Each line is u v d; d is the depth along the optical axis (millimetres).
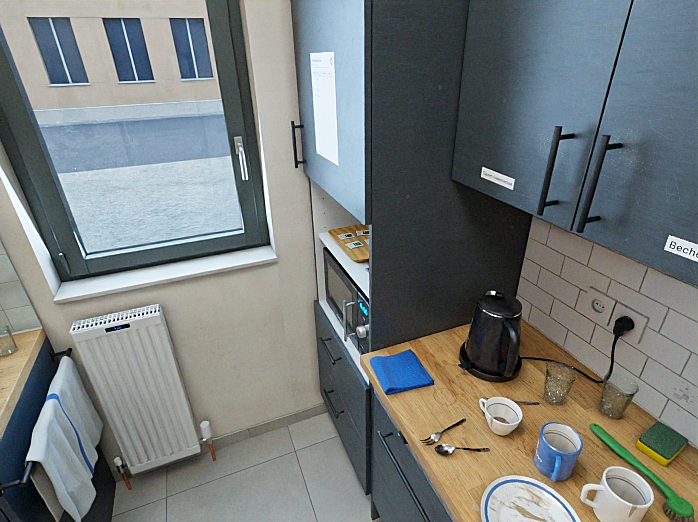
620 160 659
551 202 783
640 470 883
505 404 1027
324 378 1957
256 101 1399
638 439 956
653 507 839
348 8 908
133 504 1784
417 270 1209
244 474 1895
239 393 1925
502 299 1135
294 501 1776
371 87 921
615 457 940
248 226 1670
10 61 1198
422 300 1272
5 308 1373
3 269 1320
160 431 1725
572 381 1153
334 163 1203
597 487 793
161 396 1656
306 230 1680
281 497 1793
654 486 878
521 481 869
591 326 1164
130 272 1571
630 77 621
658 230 626
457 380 1166
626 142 645
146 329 1499
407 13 875
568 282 1209
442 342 1317
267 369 1925
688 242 590
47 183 1345
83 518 1466
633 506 748
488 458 944
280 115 1442
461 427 1022
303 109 1398
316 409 2161
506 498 845
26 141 1276
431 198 1113
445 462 938
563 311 1248
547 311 1309
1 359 1299
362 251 1513
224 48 1365
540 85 775
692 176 570
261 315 1780
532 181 839
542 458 892
